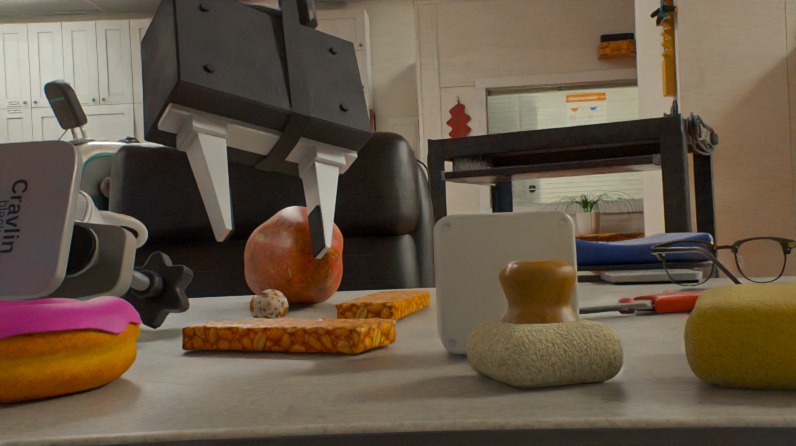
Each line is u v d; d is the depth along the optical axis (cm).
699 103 316.5
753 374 31.6
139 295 63.3
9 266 48.3
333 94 59.1
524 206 622.1
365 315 61.2
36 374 35.8
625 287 86.6
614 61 620.5
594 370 33.8
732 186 315.0
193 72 52.9
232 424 29.7
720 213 315.1
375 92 830.0
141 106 804.5
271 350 47.3
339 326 45.5
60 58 810.4
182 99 53.1
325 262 72.8
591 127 221.6
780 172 314.1
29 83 811.8
